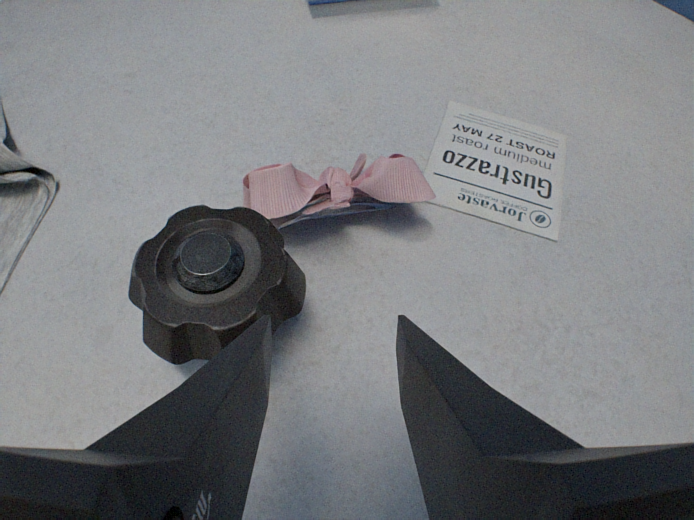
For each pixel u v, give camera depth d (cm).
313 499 17.0
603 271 23.6
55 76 30.1
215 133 27.3
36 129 27.0
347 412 19.0
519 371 20.4
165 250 17.1
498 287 22.7
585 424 19.1
